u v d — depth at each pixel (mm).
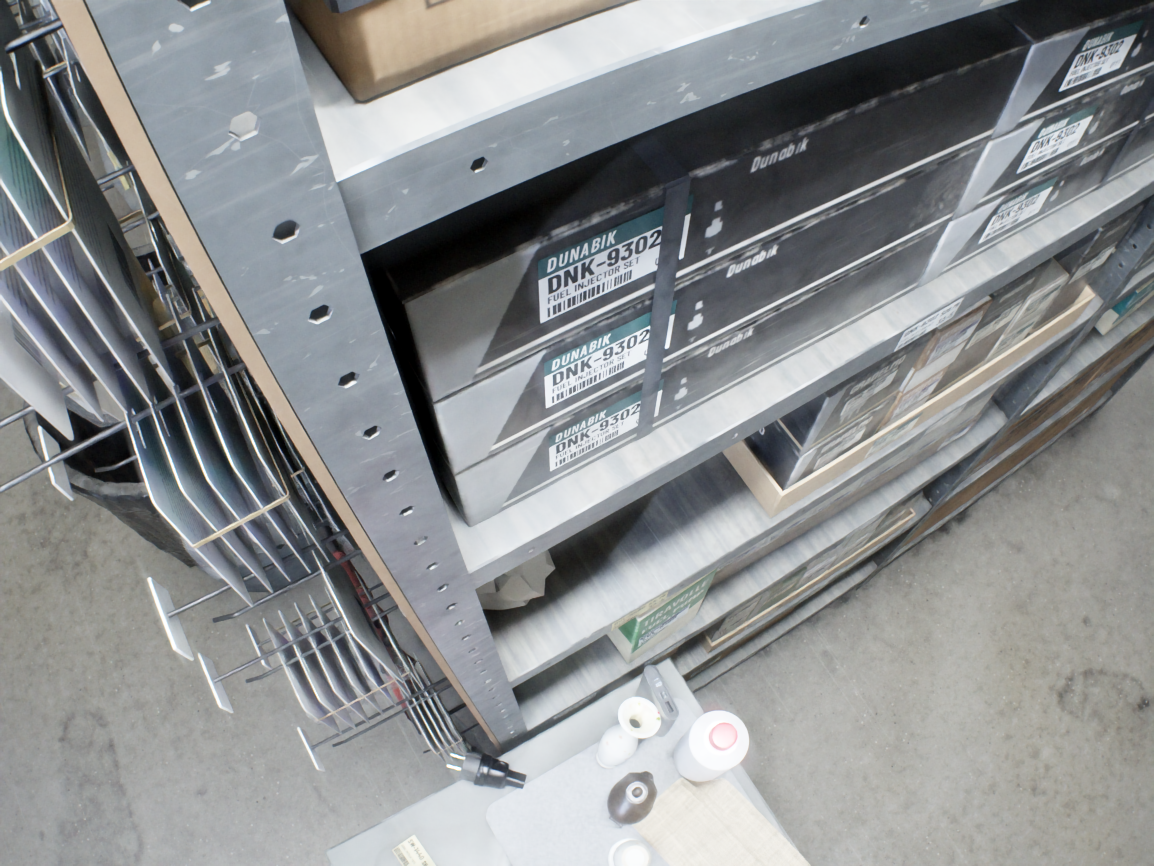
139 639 1901
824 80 378
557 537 535
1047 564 2005
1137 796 1719
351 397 296
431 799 1006
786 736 1822
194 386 395
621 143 355
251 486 401
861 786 1766
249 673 1874
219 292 223
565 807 1001
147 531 1537
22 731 1776
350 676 734
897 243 516
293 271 233
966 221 550
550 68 239
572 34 247
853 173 416
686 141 356
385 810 1740
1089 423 2196
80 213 258
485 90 234
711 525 859
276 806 1734
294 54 178
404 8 213
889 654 1906
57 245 253
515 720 944
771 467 837
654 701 950
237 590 457
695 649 1468
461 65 240
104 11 143
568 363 418
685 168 348
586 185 343
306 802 1742
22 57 245
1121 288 956
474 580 517
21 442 2144
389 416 319
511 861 969
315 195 216
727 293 449
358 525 374
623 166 349
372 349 281
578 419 475
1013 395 1252
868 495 1223
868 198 448
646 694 983
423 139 226
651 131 359
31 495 2070
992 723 1823
